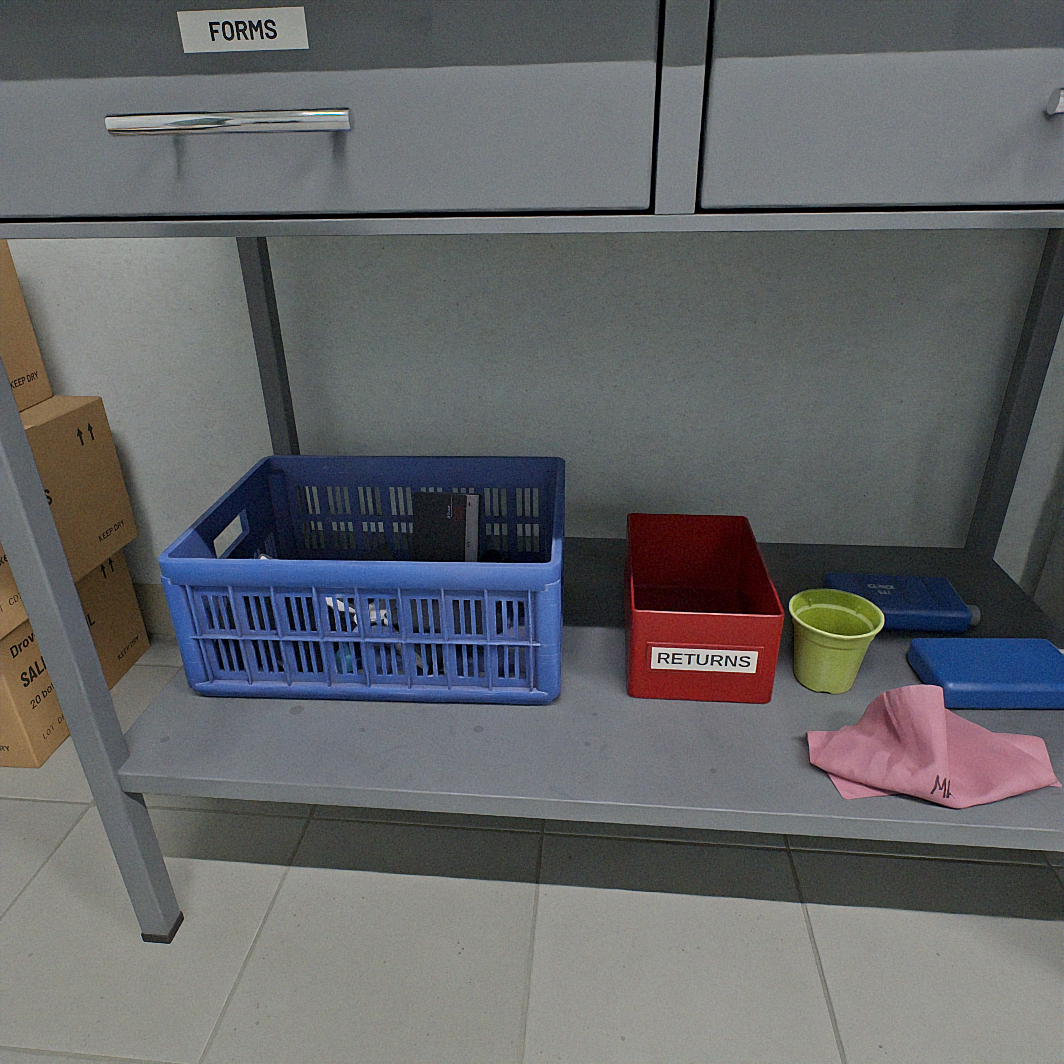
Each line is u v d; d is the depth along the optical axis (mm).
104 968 798
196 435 1195
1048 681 766
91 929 839
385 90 441
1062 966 782
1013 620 927
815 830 666
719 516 954
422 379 1119
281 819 975
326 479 1008
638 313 1047
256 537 962
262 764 727
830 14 405
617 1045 720
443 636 766
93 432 1103
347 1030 737
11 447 581
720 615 749
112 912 858
